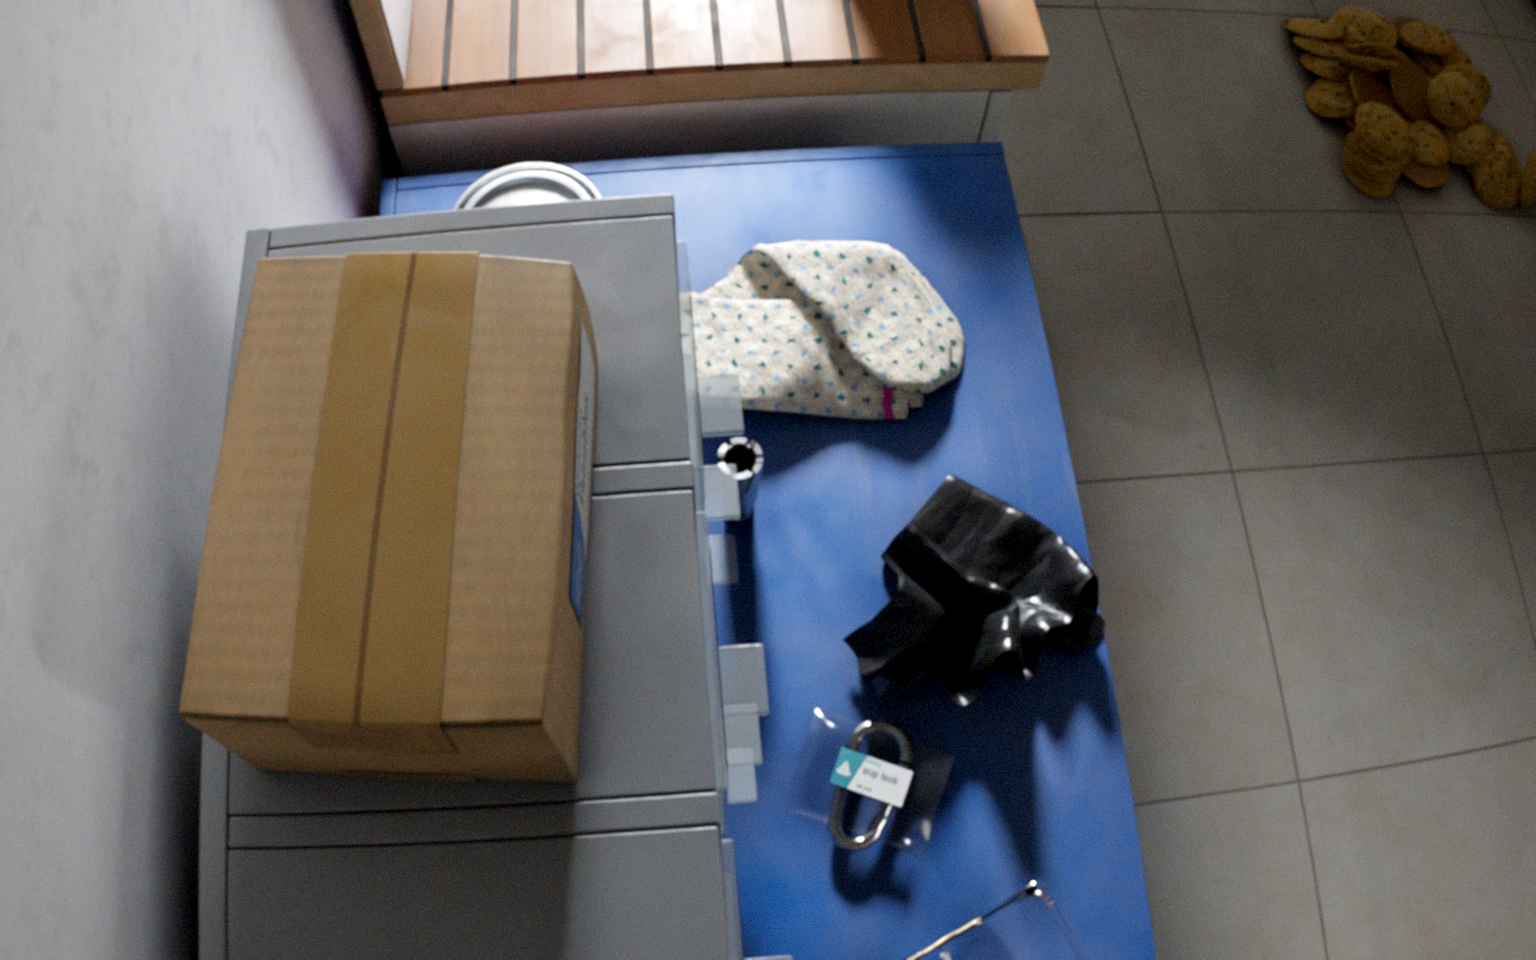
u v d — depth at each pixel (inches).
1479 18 87.17
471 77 35.84
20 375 15.38
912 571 30.40
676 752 17.93
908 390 32.73
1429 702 65.12
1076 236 76.72
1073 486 32.69
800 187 36.28
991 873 28.76
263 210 26.57
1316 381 73.05
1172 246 76.67
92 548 17.42
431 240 21.29
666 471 19.64
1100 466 70.51
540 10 36.94
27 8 15.17
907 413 33.14
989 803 29.42
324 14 31.89
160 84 20.49
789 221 35.80
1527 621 67.04
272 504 15.93
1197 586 67.75
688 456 19.76
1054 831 29.15
